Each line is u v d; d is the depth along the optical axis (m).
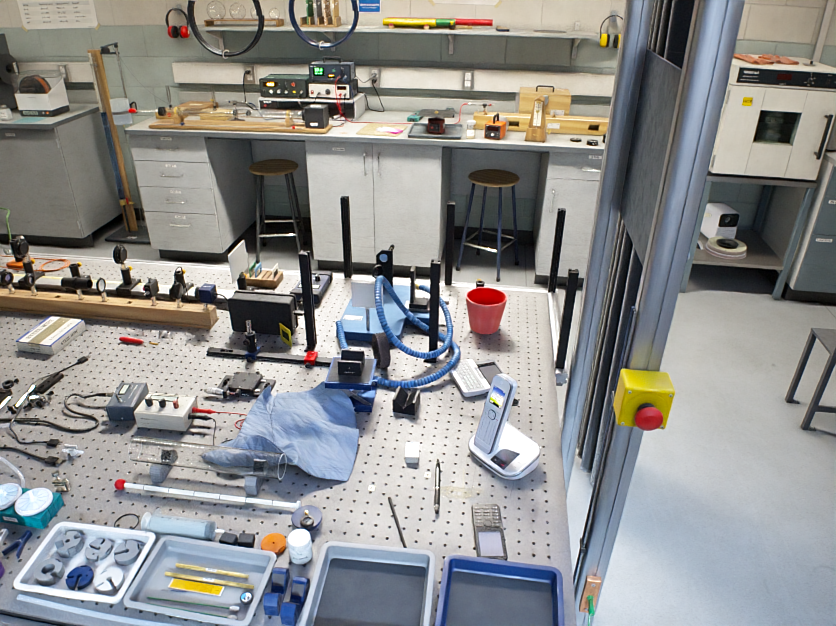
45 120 3.874
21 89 3.858
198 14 3.958
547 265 3.720
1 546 1.013
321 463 1.183
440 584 0.972
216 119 3.816
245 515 1.091
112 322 1.670
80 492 1.128
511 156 4.106
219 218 3.916
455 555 0.988
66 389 1.404
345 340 1.544
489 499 1.131
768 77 3.119
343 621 0.909
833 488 2.354
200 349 1.558
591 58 3.770
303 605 0.934
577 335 1.487
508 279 3.927
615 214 1.318
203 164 3.706
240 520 1.080
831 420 2.718
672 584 1.987
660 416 0.863
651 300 0.863
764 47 3.594
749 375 3.025
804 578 1.996
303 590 0.933
